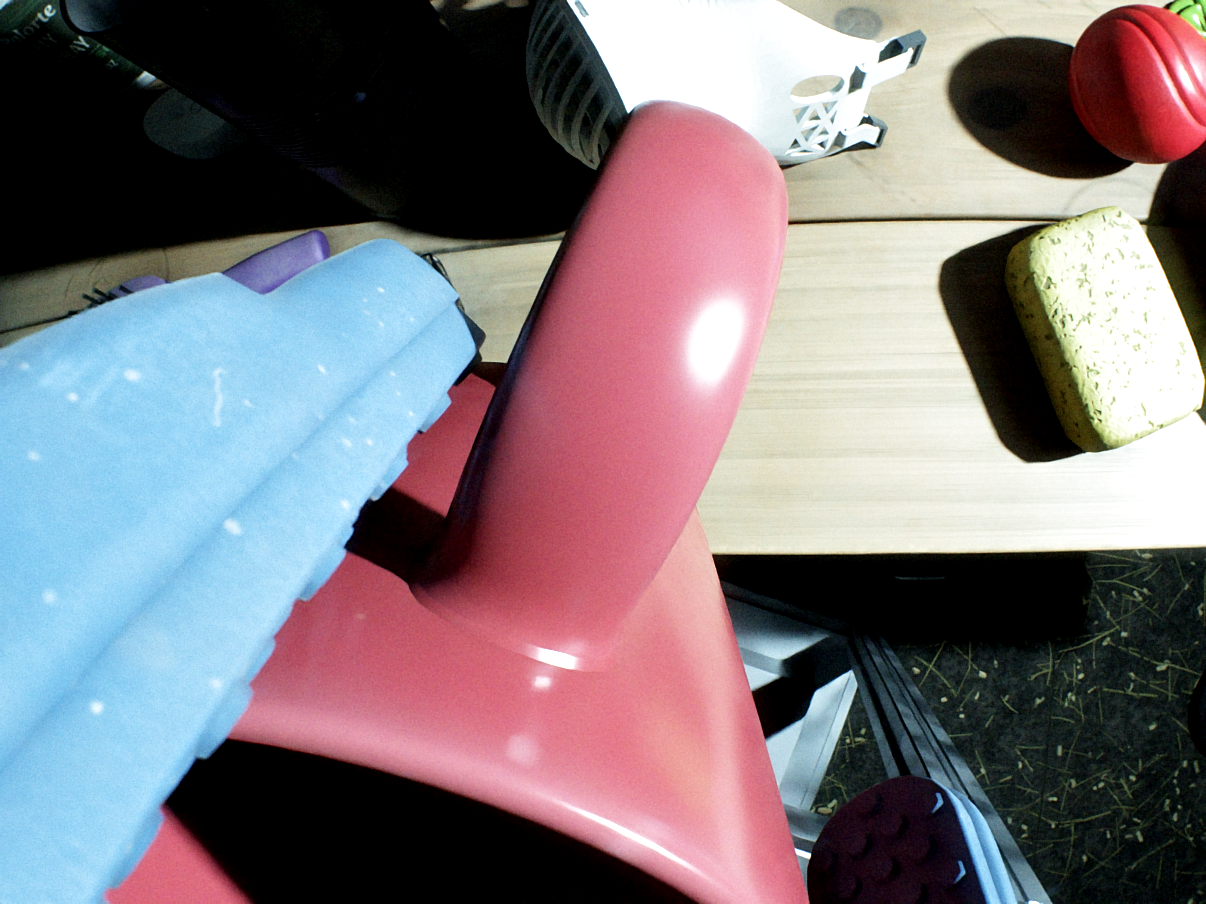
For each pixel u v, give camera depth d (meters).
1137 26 0.231
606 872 0.110
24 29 0.337
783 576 1.197
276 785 0.112
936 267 0.314
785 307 0.331
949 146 0.313
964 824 0.062
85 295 0.400
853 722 1.158
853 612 1.144
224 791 0.100
